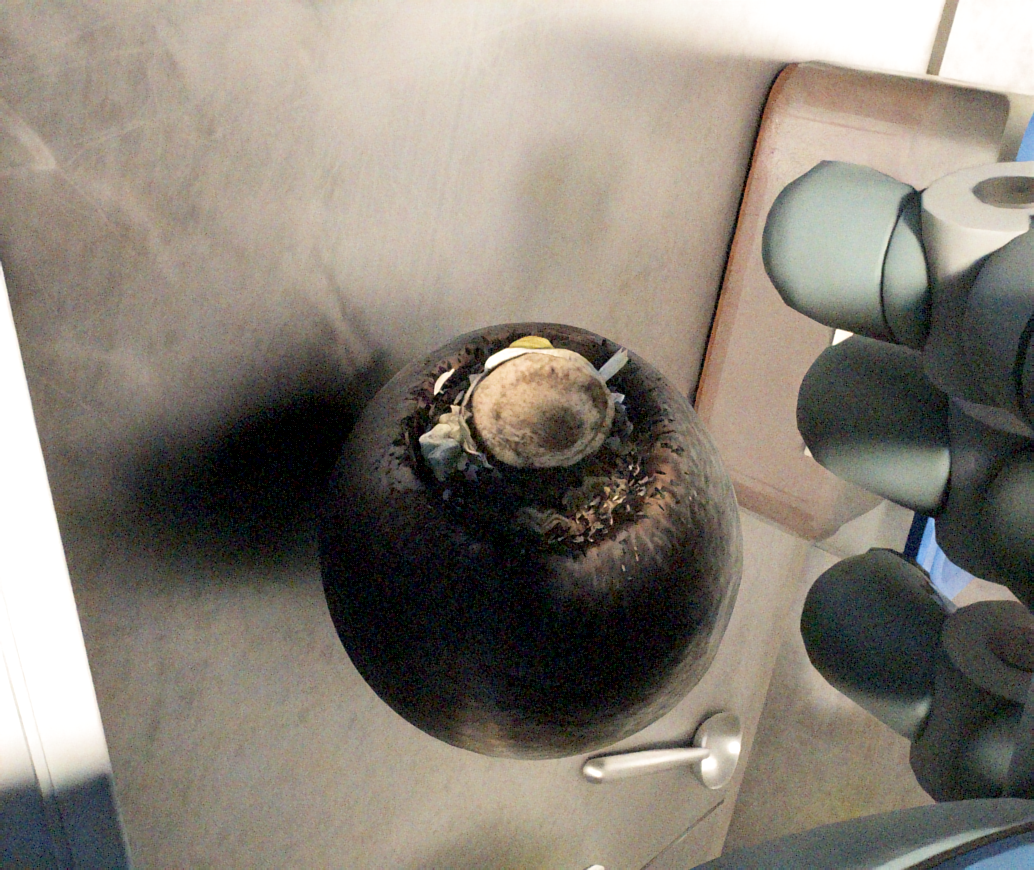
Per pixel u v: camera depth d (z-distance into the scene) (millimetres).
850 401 221
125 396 245
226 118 244
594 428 242
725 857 89
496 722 264
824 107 419
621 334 400
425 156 295
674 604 258
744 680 606
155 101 229
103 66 218
